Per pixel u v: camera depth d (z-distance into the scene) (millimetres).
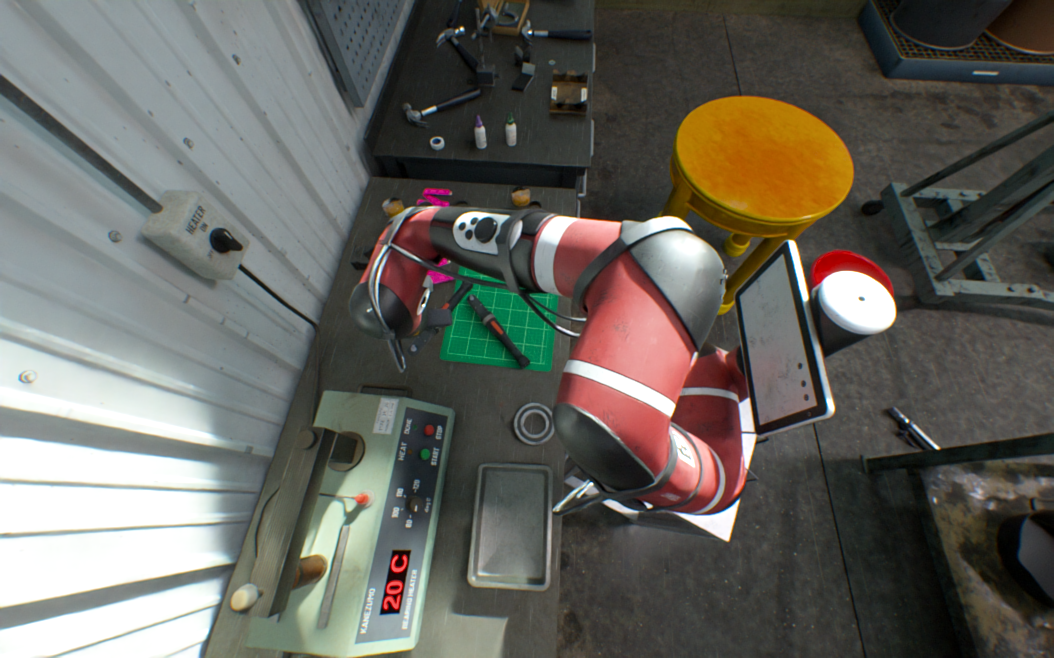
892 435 1768
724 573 1548
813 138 1516
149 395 668
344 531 730
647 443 317
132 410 641
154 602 706
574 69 1470
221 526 847
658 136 2596
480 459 918
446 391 988
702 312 323
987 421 1791
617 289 340
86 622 597
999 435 1764
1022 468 1480
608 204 2352
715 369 656
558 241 400
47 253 517
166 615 727
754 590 1523
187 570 748
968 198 2080
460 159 1278
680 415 637
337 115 1171
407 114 1332
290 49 940
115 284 602
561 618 1490
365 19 1174
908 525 1614
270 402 973
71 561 571
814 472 1704
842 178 1427
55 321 531
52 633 555
